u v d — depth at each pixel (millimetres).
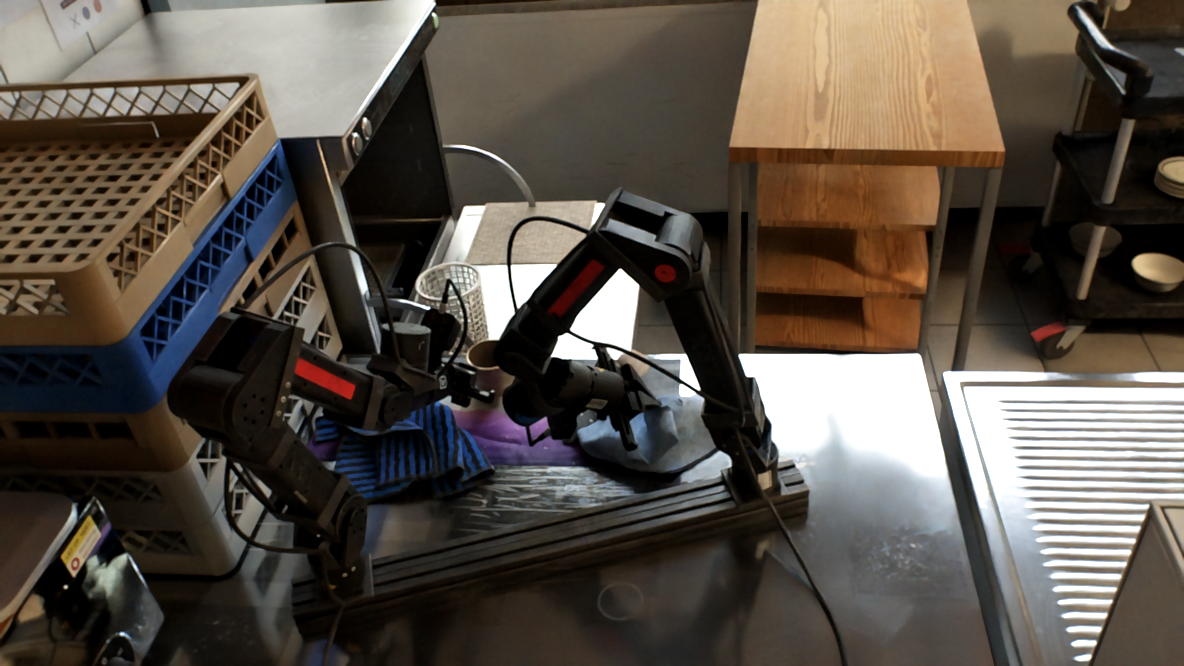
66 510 1059
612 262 1102
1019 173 3066
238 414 935
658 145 3146
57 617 1019
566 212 2112
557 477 1387
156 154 1423
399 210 2170
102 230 1252
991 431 1371
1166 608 741
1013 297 3026
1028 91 2902
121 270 1059
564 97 3080
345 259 1583
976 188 3114
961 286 3094
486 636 1187
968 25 2243
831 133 1885
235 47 1779
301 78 1633
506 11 2960
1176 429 1340
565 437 1356
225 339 1015
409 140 2058
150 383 1109
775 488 1276
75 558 1046
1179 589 720
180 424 1169
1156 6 2886
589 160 3207
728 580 1220
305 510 1113
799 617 1168
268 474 1041
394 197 2150
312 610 1204
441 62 3054
